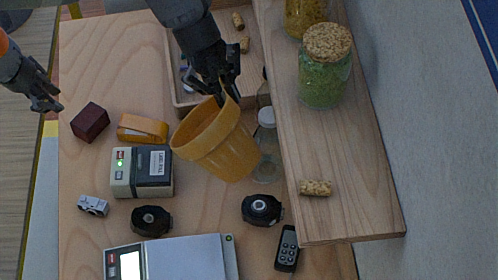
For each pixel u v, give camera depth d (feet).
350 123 3.402
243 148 4.040
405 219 3.117
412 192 2.962
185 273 4.454
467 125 2.252
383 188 3.211
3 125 5.480
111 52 5.674
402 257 3.238
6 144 5.387
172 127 5.235
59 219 5.010
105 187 5.077
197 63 3.925
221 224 4.798
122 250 4.682
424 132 2.704
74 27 5.869
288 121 3.460
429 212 2.762
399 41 2.872
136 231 4.776
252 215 4.690
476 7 2.009
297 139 3.404
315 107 3.449
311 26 3.218
